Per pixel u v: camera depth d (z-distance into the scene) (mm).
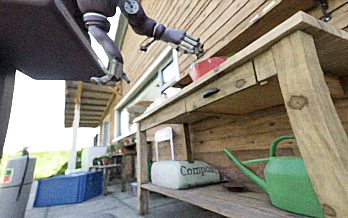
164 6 2725
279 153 1150
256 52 625
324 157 460
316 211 636
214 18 1753
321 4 1054
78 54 688
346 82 933
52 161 8190
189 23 2130
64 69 790
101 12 486
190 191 1073
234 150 1440
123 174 2533
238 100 866
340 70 853
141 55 3529
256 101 909
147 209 1472
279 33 551
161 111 1271
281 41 563
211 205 779
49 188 2293
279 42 568
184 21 2232
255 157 1279
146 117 1488
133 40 4035
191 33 2062
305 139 490
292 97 521
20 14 522
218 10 1721
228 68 718
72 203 2175
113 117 5444
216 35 1713
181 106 1042
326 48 655
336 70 848
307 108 491
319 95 488
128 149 3921
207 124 1722
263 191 1000
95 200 2165
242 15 1477
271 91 771
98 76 862
